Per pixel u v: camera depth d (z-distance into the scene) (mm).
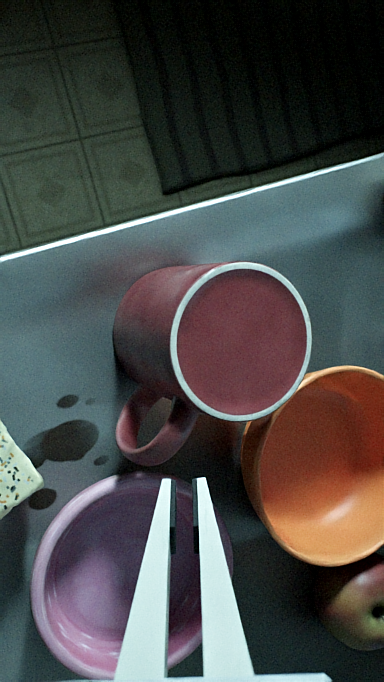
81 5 1193
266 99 1332
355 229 487
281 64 1337
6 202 1167
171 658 421
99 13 1206
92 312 418
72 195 1209
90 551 419
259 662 480
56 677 425
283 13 1333
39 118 1179
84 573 418
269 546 477
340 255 483
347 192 482
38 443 411
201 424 451
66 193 1205
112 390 427
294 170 1373
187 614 440
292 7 1339
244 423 463
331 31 1377
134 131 1244
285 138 1349
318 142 1378
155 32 1235
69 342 414
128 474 405
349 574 452
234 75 1304
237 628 194
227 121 1303
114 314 424
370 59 1416
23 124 1169
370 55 1416
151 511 432
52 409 413
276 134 1341
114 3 1211
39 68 1173
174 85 1256
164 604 204
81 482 423
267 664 483
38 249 404
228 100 1302
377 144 1444
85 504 393
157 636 192
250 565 472
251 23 1309
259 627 478
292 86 1351
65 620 414
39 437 411
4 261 397
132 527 428
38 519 414
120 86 1228
